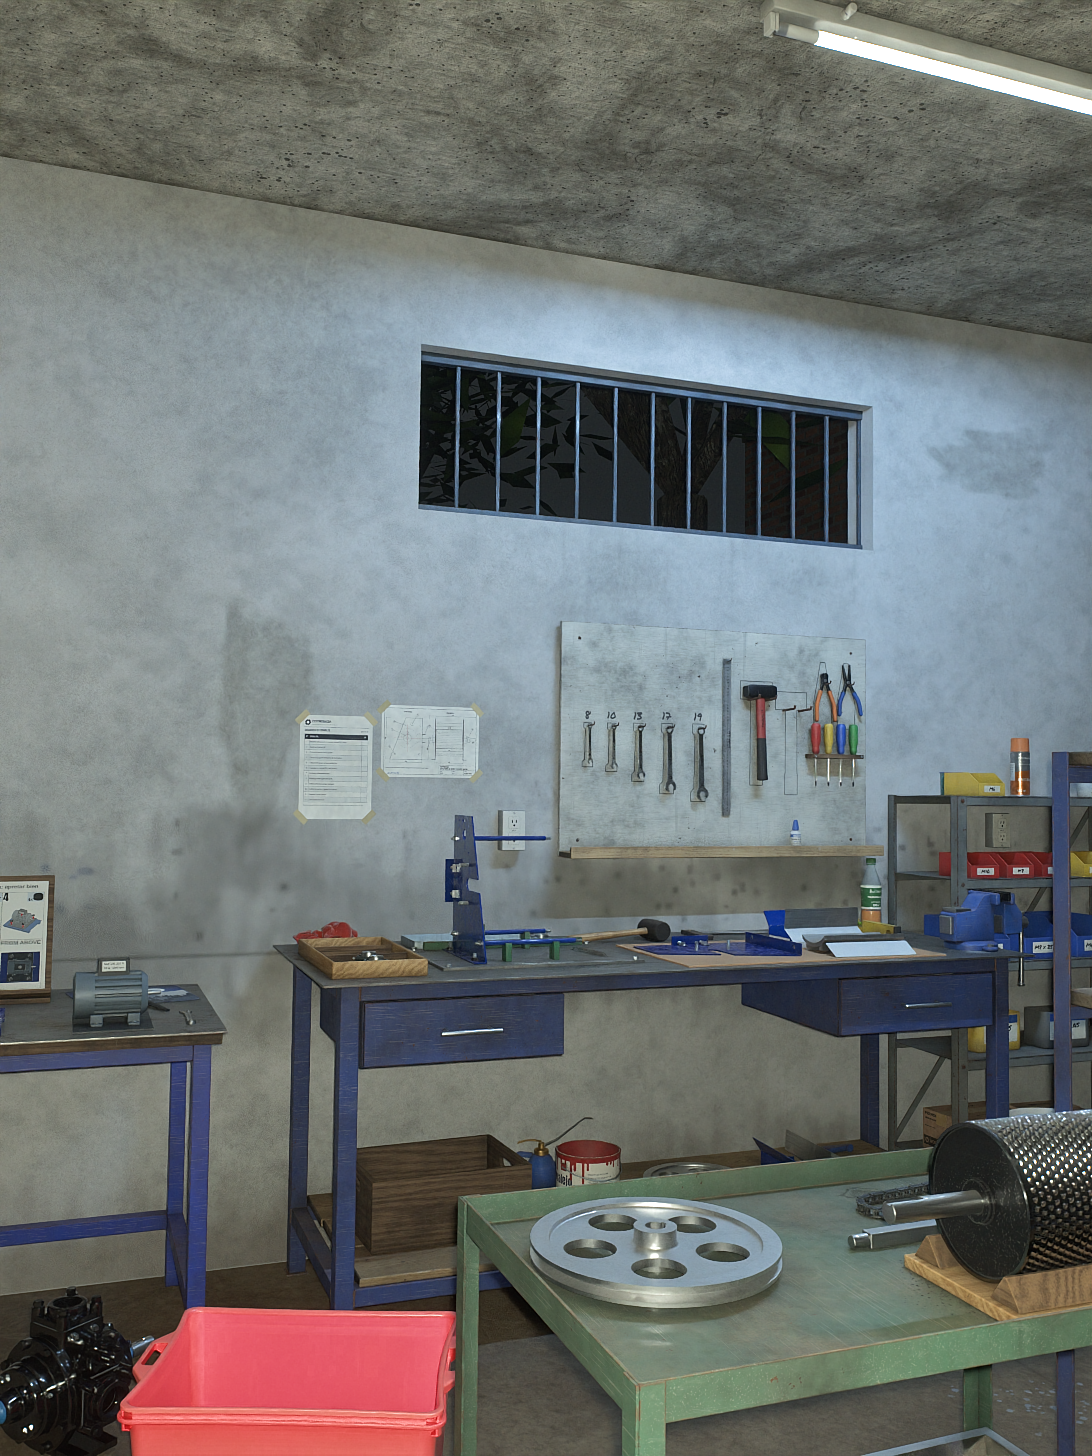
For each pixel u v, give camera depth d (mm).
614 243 3873
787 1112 4095
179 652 3487
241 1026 3503
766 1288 1418
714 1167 3682
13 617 3342
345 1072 2889
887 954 3431
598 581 3940
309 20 2760
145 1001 2865
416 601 3731
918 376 4401
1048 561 4568
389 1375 2454
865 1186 1817
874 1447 2564
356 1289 2882
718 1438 2591
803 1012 3527
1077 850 4558
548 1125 3806
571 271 3953
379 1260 3005
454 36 2812
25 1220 3290
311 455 3640
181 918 3459
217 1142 3467
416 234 3780
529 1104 3788
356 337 3702
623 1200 1647
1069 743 4566
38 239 3404
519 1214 1661
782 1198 1759
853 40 2717
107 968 2859
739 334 4156
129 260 3485
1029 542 4541
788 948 3452
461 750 3759
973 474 4467
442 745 3740
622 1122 3891
